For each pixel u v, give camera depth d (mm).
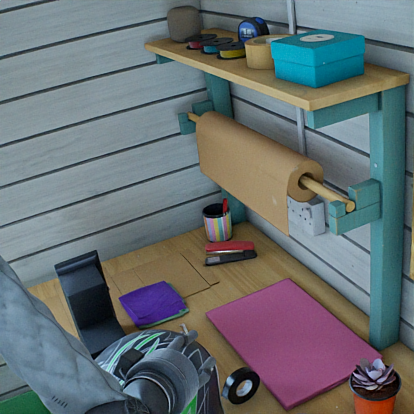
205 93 1769
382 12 976
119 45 1596
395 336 1232
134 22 1589
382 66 1026
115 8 1551
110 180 1738
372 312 1207
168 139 1773
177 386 667
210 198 1920
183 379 674
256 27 1254
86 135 1653
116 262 1723
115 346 981
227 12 1515
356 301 1379
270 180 1199
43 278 1759
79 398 562
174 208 1873
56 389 558
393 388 1023
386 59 1010
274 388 1159
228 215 1712
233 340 1313
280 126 1456
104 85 1621
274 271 1566
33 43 1490
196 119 1584
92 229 1772
